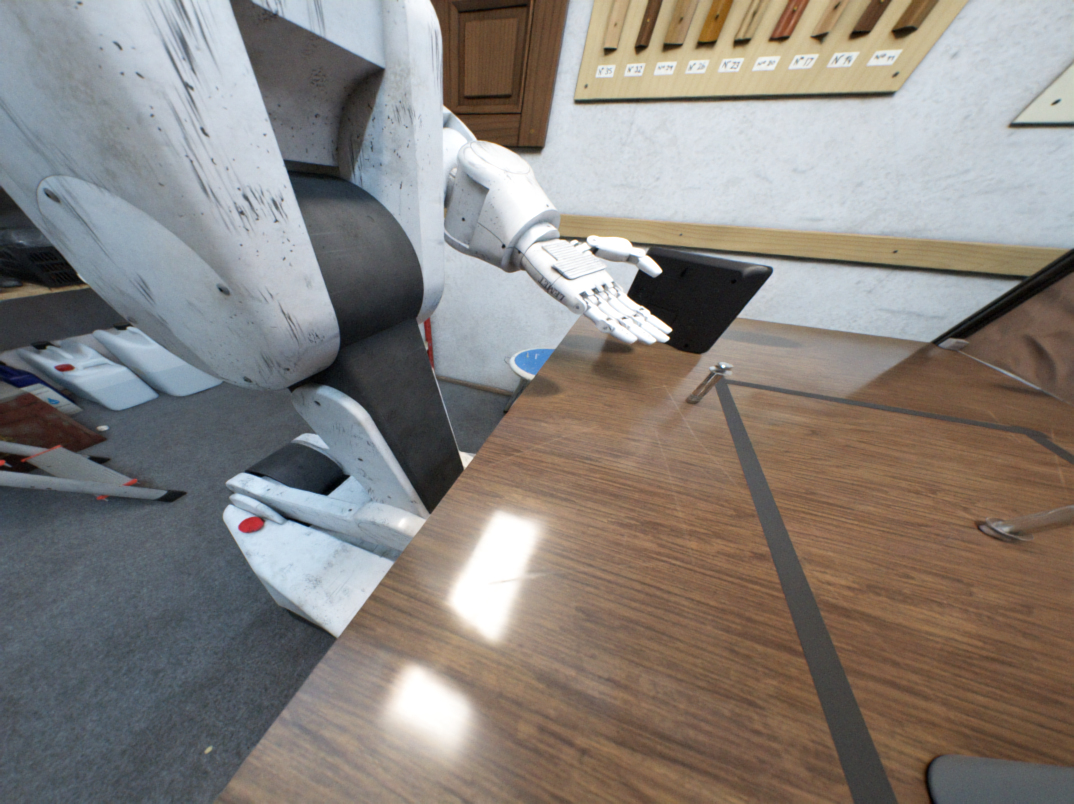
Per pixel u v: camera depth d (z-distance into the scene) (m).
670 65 0.671
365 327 0.223
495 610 0.150
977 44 0.545
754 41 0.614
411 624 0.143
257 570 0.521
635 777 0.108
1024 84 0.557
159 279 0.159
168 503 0.999
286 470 0.605
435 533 0.182
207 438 1.261
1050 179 0.618
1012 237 0.687
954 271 0.756
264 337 0.167
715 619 0.151
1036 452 0.279
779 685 0.131
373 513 0.418
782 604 0.159
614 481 0.224
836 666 0.138
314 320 0.177
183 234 0.129
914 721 0.124
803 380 0.378
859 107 0.634
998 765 0.101
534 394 0.319
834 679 0.134
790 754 0.115
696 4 0.602
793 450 0.264
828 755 0.115
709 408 0.314
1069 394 0.366
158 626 0.723
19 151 0.125
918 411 0.329
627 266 1.000
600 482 0.222
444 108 0.287
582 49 0.704
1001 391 0.380
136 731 0.584
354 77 0.168
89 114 0.102
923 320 0.843
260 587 0.804
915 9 0.530
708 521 0.199
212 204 0.117
